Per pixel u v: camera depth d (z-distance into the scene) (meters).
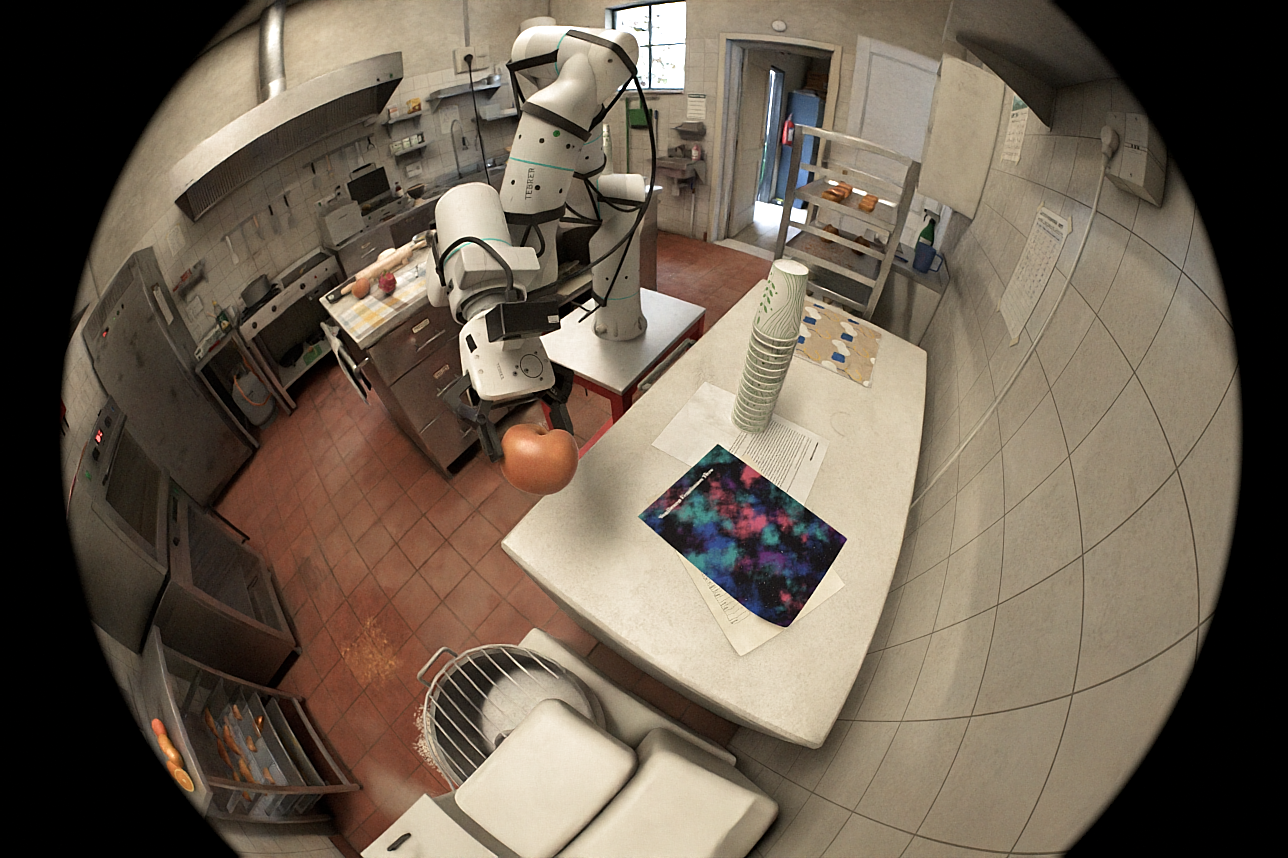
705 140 2.601
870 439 0.695
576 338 0.977
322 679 0.909
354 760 0.709
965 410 0.660
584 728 0.446
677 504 0.607
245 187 1.002
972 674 0.254
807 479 0.636
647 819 0.337
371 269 1.154
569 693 0.764
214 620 0.505
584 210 0.695
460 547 1.406
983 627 0.289
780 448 0.681
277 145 1.007
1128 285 0.126
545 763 0.394
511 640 1.176
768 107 3.413
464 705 0.655
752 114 2.580
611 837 0.312
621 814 0.343
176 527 0.484
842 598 0.493
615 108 2.737
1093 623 0.111
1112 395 0.172
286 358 2.008
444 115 2.137
